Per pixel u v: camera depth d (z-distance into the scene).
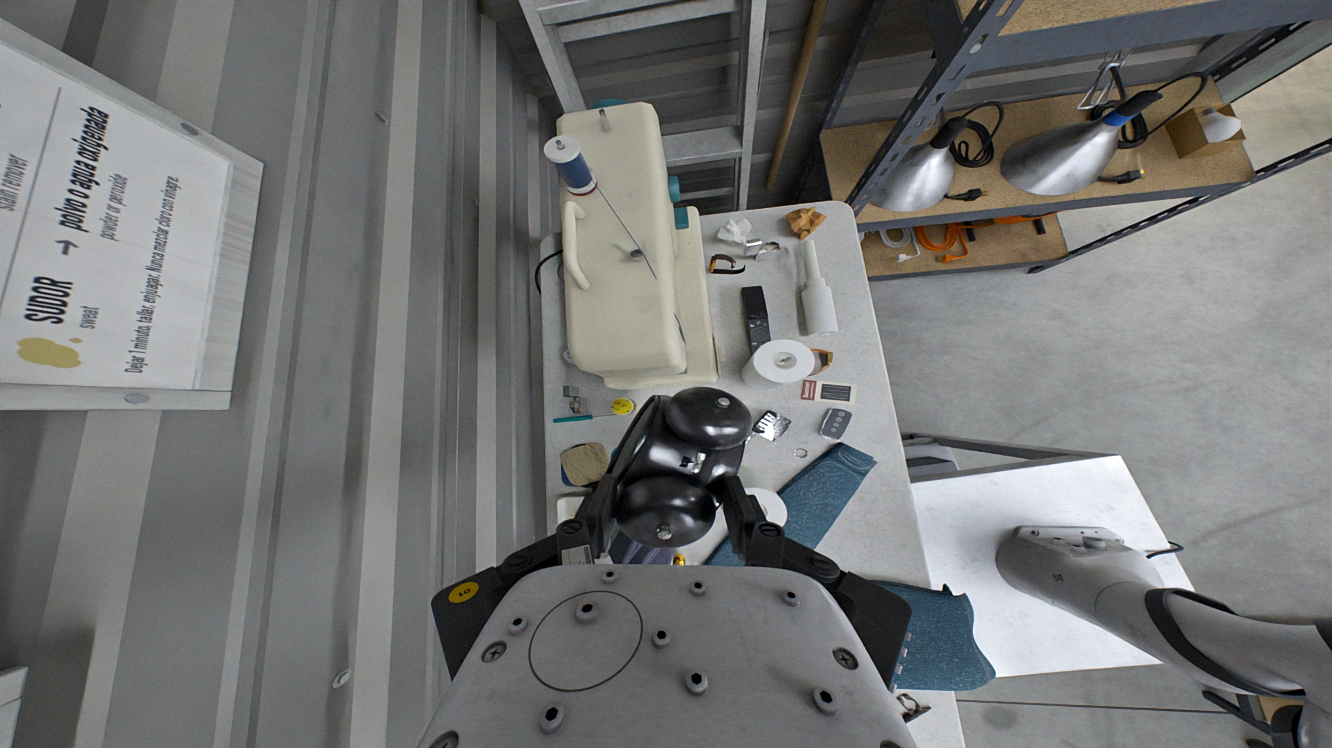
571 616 0.085
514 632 0.080
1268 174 0.703
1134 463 1.084
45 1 0.168
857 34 0.651
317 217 0.281
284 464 0.242
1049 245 1.113
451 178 0.448
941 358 1.209
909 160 0.736
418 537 0.343
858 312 0.549
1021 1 0.370
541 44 0.546
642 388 0.551
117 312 0.176
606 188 0.318
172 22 0.223
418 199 0.391
